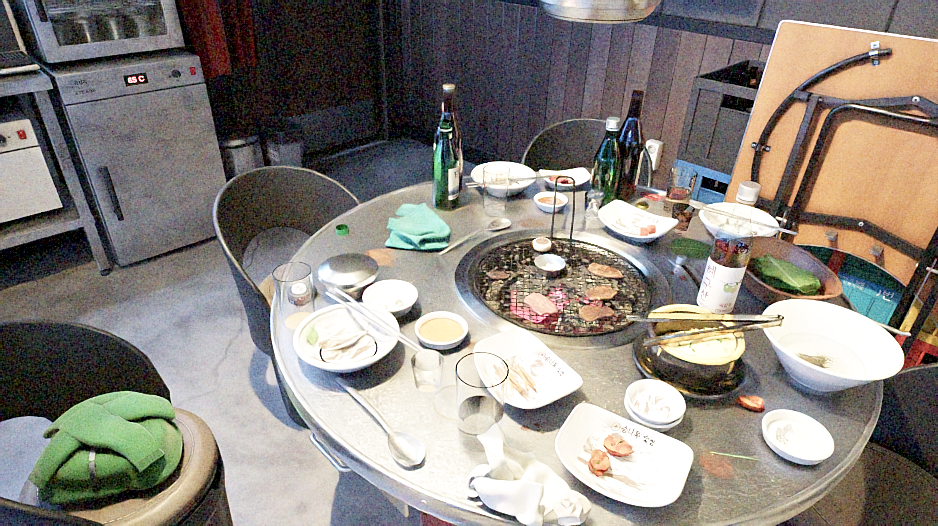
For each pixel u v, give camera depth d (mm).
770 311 953
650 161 1914
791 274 1113
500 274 1148
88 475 979
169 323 2136
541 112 2999
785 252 1202
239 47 2833
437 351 964
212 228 2607
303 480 1571
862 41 1559
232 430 1713
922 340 1724
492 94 3200
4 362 1056
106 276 2390
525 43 2916
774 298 1068
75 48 2083
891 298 1795
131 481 1006
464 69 3286
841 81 1618
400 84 3707
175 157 2373
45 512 830
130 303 2235
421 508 746
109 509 1004
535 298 1079
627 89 2601
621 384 907
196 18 2560
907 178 1572
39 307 2201
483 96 3254
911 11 1809
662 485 724
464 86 3334
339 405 856
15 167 2093
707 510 720
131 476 1002
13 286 2314
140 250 2421
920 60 1485
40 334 1096
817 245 1777
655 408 839
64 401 1162
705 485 751
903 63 1511
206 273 2426
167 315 2176
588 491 739
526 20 2862
